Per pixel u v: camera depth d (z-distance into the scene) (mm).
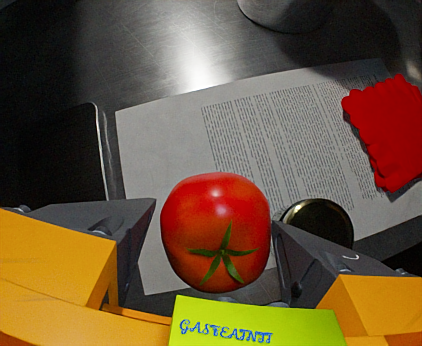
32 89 430
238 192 104
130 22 450
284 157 355
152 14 451
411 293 56
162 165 366
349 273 66
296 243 93
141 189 359
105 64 426
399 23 411
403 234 311
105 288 54
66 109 387
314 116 368
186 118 382
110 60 427
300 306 78
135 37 437
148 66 415
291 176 348
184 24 436
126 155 375
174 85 401
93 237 58
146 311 315
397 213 319
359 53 395
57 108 411
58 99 416
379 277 62
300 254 88
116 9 466
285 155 356
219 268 104
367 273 67
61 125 380
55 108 411
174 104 390
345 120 363
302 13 360
